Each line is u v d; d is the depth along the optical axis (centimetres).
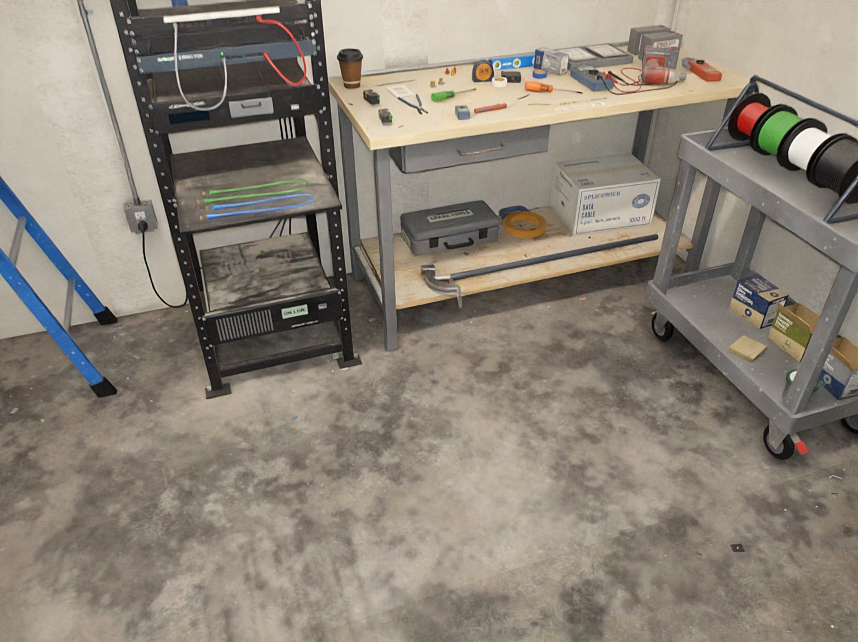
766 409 224.4
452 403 254.4
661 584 196.3
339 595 194.1
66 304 259.7
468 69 274.5
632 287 312.7
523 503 218.7
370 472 228.9
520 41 285.8
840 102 233.5
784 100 255.4
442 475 227.8
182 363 272.8
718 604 191.5
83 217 268.1
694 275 279.3
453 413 250.3
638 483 224.8
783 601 192.1
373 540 208.3
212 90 202.3
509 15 277.9
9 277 224.2
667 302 263.7
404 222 299.7
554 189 321.7
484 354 276.3
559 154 324.1
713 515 214.8
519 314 297.1
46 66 235.0
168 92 201.1
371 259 295.4
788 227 200.3
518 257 296.1
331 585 196.6
